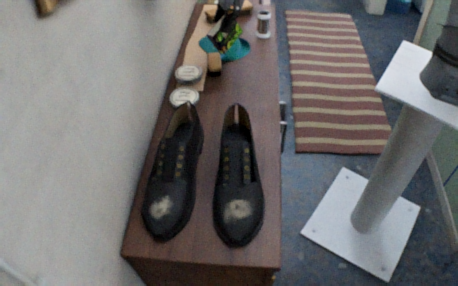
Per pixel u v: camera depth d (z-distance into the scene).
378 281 1.437
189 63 0.997
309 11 3.019
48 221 0.384
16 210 0.321
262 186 0.715
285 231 1.631
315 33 2.773
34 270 0.348
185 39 1.087
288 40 2.690
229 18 0.827
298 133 2.031
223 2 0.804
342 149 1.943
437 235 1.566
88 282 0.488
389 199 1.340
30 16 0.322
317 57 2.542
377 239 1.564
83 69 0.461
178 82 0.939
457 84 0.864
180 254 0.619
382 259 1.494
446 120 0.851
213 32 0.877
